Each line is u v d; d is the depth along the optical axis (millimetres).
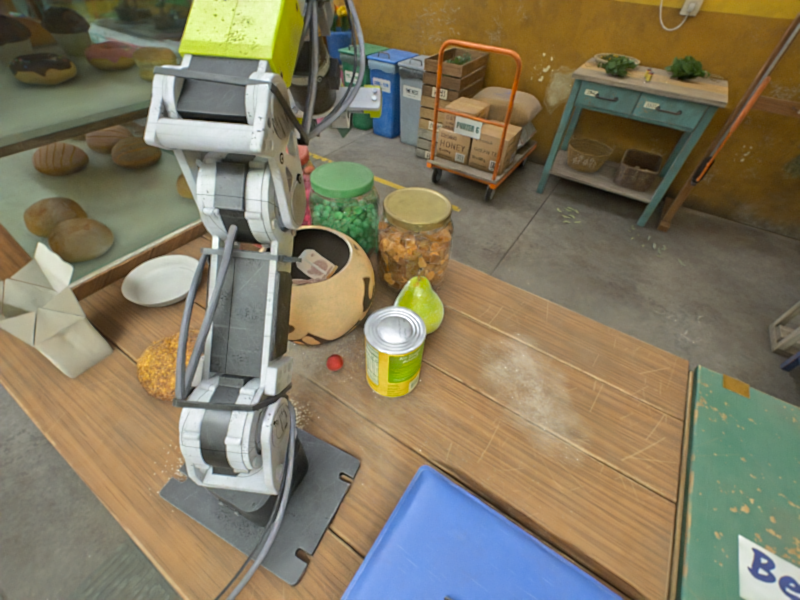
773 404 491
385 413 473
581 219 2493
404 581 287
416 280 521
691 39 2166
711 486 413
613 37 2354
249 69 248
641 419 483
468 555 300
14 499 1165
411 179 2791
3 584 1018
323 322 465
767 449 446
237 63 249
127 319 565
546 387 511
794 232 2417
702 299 1975
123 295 600
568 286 2002
